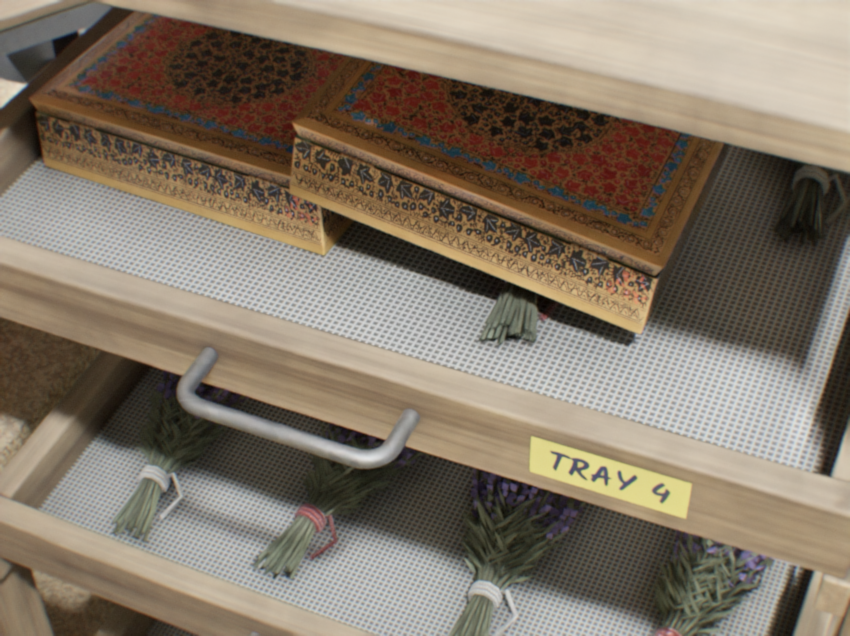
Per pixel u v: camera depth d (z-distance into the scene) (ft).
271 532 2.970
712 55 1.645
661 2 1.731
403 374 2.115
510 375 2.260
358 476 3.014
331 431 3.107
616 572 2.882
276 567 2.874
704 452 1.995
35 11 6.105
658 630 2.720
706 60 1.638
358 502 3.025
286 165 2.399
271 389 2.232
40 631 3.301
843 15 1.711
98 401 3.143
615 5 1.727
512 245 2.216
